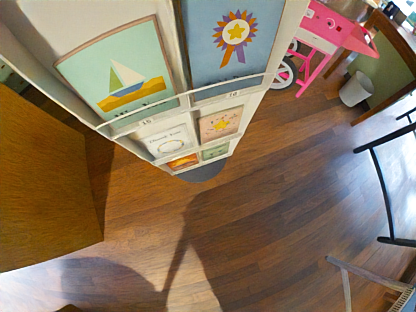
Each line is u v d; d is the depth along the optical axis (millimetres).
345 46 629
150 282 858
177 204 1014
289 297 818
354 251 886
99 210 984
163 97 215
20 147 468
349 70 1239
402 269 723
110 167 1070
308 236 949
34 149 570
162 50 149
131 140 332
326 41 666
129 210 995
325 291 805
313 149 1120
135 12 104
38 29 64
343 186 1041
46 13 58
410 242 508
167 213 997
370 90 1018
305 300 797
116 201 1007
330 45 673
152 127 320
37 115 624
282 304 802
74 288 774
